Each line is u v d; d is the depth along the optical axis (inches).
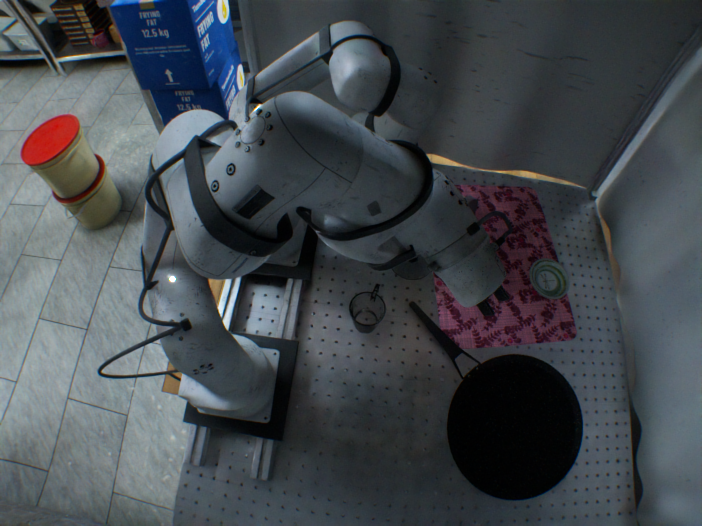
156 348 55.91
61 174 52.13
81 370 53.25
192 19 37.05
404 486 24.26
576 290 31.68
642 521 21.83
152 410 51.33
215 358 17.06
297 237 29.88
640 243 29.71
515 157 36.26
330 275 31.82
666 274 24.79
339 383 27.69
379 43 20.08
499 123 32.62
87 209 60.57
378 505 23.61
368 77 18.60
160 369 54.38
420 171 13.84
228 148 10.19
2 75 93.65
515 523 22.76
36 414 49.04
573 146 33.79
